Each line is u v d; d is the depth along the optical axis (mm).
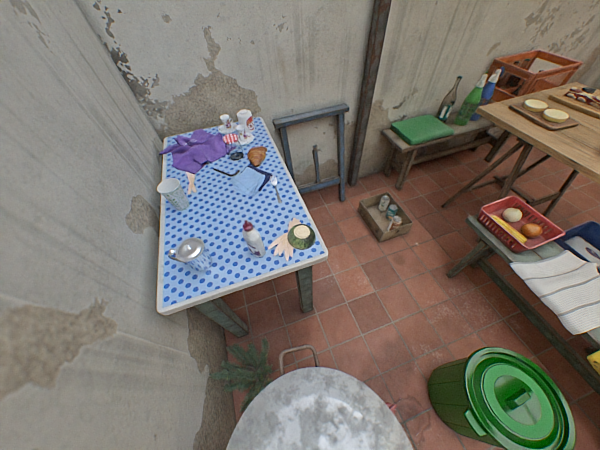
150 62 1010
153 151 1102
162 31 950
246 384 1004
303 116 1392
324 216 1817
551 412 746
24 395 326
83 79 711
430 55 1420
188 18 946
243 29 1031
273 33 1078
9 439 297
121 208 698
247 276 705
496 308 1331
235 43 1059
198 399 800
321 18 1096
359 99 1485
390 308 1362
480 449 986
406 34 1280
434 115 1807
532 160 2094
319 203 1905
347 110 1445
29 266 386
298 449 495
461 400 841
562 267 992
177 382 706
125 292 600
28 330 356
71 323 428
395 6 1161
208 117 1261
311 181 1903
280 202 885
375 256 1578
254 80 1199
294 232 746
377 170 2080
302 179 1852
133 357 557
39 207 436
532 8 1412
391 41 1281
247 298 1443
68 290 443
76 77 678
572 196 1812
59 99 580
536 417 739
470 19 1336
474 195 1871
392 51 1324
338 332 1296
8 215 378
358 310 1364
